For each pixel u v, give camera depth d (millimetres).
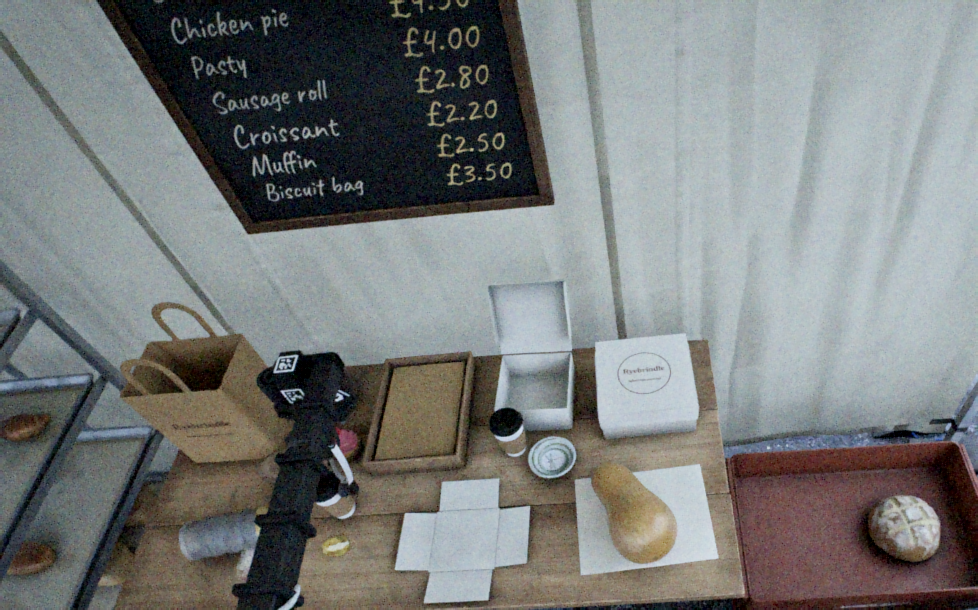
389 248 1340
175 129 1110
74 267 1330
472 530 1212
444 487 1264
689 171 1200
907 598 1454
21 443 1374
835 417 1911
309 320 1521
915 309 1546
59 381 1464
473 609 1129
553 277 1433
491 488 1256
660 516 1081
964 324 1591
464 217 1295
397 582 1163
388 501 1266
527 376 1426
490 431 1348
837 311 1539
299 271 1391
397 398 1377
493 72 992
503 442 1244
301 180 1135
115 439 1644
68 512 1517
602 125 1126
